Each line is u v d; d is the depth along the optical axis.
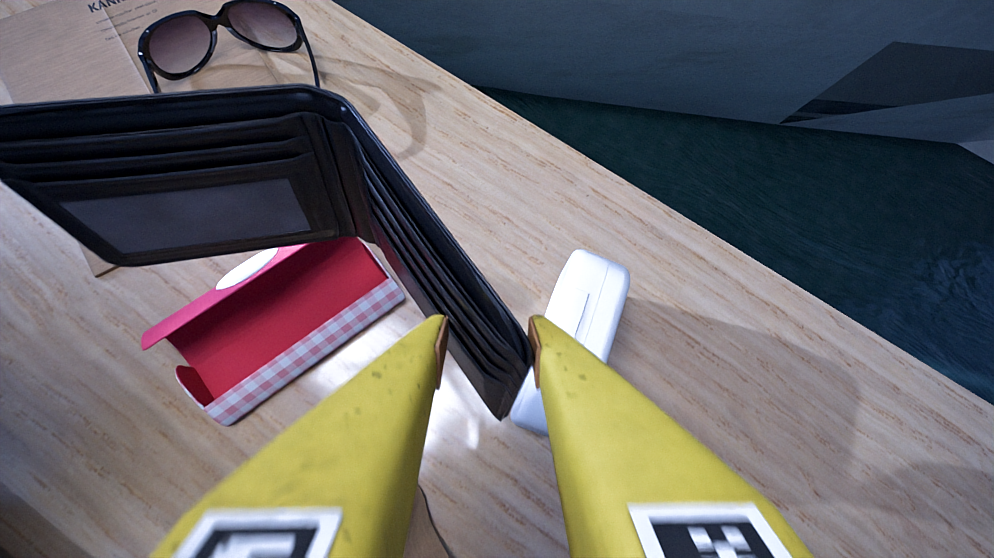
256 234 0.224
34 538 0.337
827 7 0.838
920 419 0.414
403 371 0.112
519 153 0.465
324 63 0.479
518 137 0.470
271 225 0.220
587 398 0.100
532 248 0.435
